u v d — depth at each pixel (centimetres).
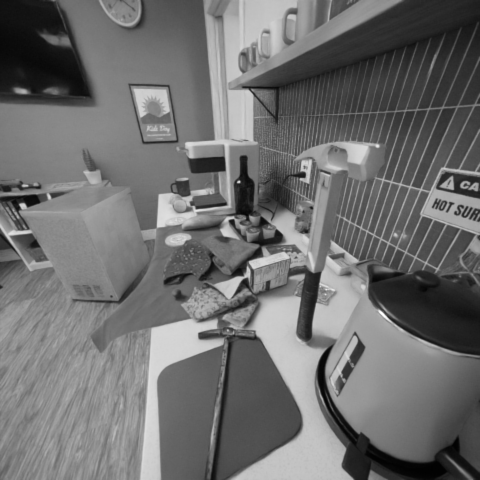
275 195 118.5
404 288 24.4
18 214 199.3
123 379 126.6
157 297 55.4
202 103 222.0
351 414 28.5
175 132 226.1
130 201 190.8
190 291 57.2
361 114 58.5
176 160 240.3
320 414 33.0
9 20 160.8
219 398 34.0
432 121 43.6
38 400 119.4
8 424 111.2
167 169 242.0
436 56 41.9
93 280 166.3
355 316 27.7
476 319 20.8
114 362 135.6
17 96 183.6
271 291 56.7
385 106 52.0
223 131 225.7
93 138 209.6
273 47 66.7
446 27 37.6
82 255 154.6
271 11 91.9
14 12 159.8
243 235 83.1
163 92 207.5
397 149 50.9
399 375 22.5
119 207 174.5
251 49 76.3
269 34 66.5
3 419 113.2
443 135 42.4
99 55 185.3
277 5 87.2
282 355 41.3
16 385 126.7
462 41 38.3
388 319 22.2
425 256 48.9
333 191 28.0
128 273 188.4
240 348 42.4
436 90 42.5
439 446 24.6
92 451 100.5
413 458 25.8
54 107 192.3
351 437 29.3
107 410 113.6
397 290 24.2
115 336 46.5
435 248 46.7
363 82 56.6
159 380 37.5
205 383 36.9
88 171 212.9
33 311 174.5
